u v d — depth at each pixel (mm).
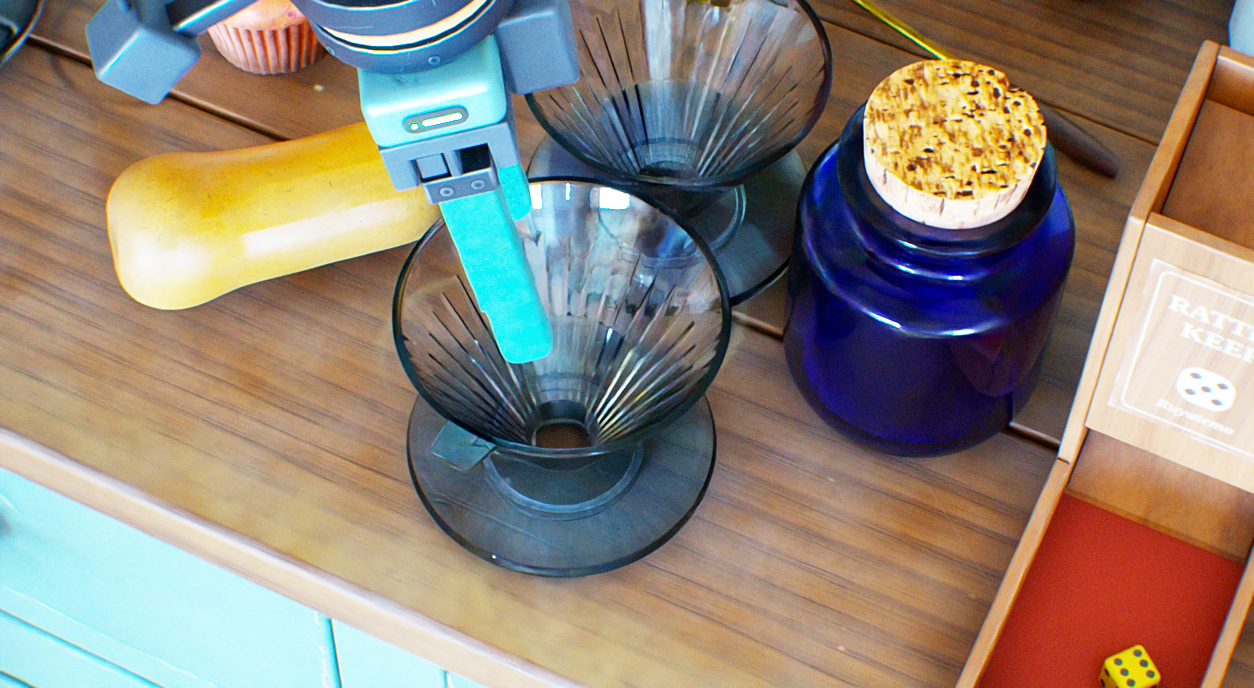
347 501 935
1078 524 930
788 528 934
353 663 1017
